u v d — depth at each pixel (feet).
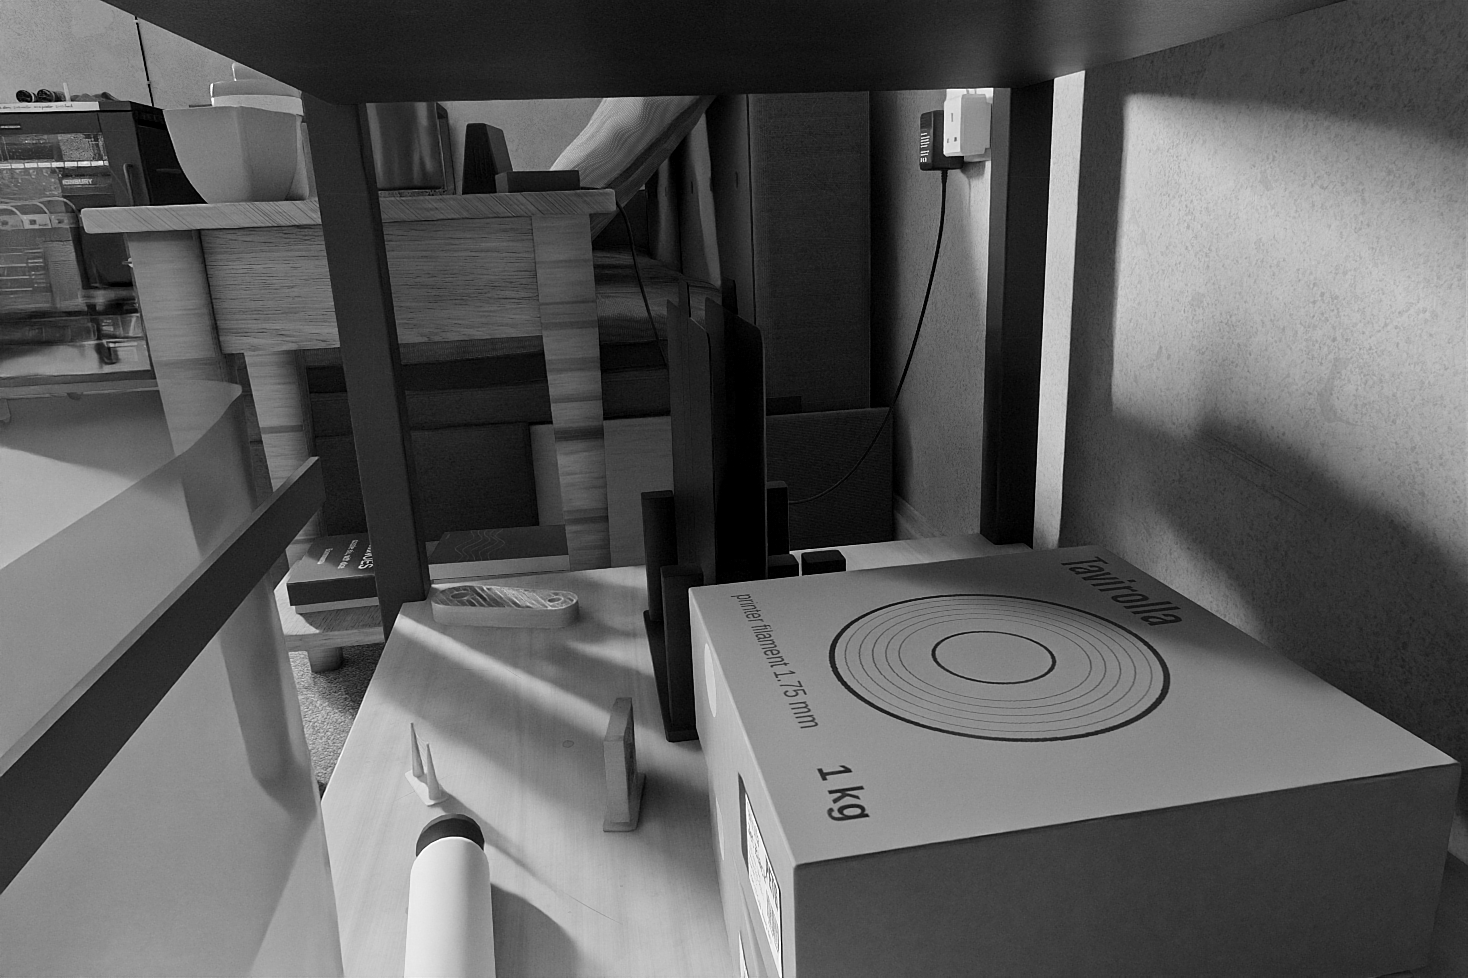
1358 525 1.941
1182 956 1.000
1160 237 2.507
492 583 2.976
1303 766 1.006
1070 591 1.466
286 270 2.923
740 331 2.024
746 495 2.084
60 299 9.313
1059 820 0.936
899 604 1.444
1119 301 2.719
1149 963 0.994
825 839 0.922
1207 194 2.310
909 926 0.927
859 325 4.459
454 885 1.464
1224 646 1.273
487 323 3.058
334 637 3.243
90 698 0.299
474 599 2.717
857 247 4.363
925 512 4.436
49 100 8.646
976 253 3.644
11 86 10.267
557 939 1.515
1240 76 2.167
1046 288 3.130
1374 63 1.813
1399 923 1.043
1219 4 1.599
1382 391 1.856
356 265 2.592
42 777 0.270
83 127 8.562
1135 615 1.375
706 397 1.859
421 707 2.245
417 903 1.450
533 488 4.308
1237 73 2.176
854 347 4.482
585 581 2.962
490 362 4.104
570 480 3.191
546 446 4.356
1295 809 0.975
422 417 4.138
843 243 4.348
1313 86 1.962
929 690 1.190
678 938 1.506
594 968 1.454
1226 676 1.195
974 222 3.639
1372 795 0.989
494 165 3.413
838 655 1.291
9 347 9.106
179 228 2.731
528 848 1.733
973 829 0.928
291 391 3.737
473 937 1.373
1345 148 1.895
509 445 4.229
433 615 2.724
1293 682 1.175
